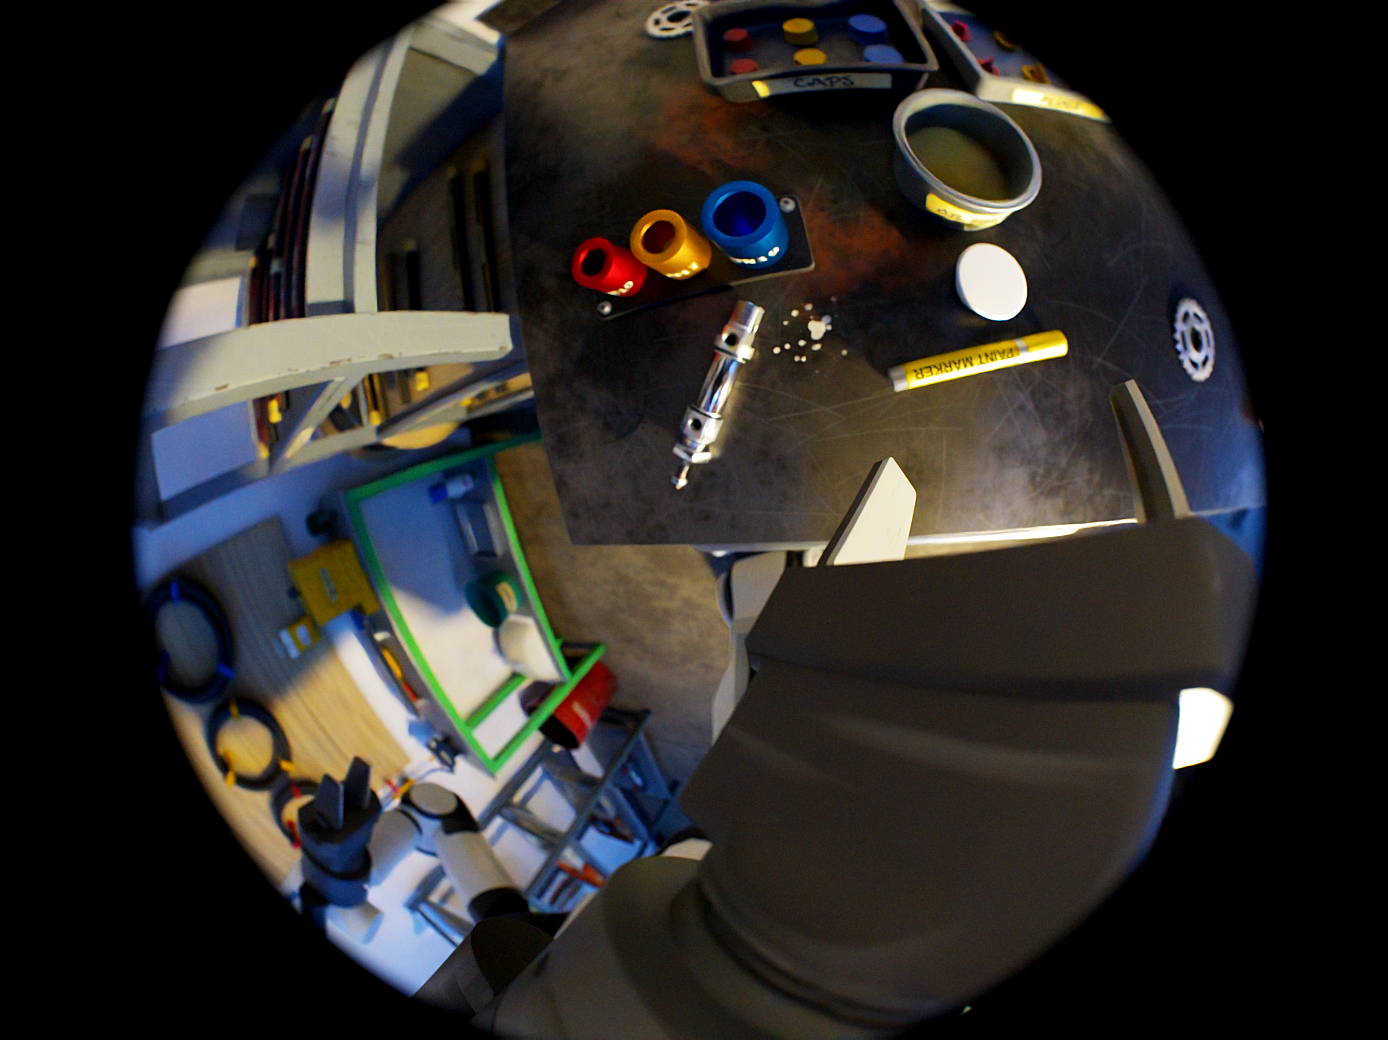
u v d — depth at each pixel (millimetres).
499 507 1255
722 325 252
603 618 1699
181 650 275
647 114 198
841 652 62
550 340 302
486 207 381
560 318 291
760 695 72
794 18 114
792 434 263
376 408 624
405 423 592
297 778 523
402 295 504
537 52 178
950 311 194
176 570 308
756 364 254
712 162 205
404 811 336
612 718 2010
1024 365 185
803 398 252
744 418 271
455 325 258
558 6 137
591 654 1689
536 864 1384
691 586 1458
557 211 255
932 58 87
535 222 264
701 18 119
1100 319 144
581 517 356
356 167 131
